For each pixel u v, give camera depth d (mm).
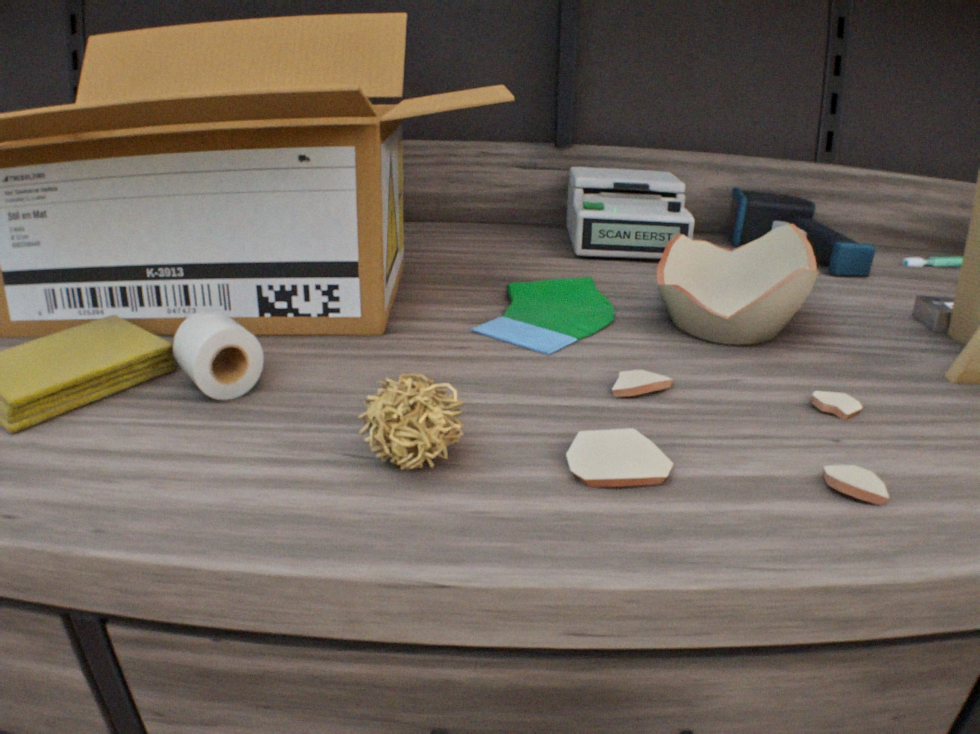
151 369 489
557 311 621
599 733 396
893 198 899
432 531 351
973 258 576
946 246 923
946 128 879
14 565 325
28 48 850
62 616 376
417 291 676
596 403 478
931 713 396
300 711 394
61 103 886
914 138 888
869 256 765
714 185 903
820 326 626
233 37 674
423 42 861
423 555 334
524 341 565
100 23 841
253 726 402
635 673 375
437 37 858
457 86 884
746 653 373
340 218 534
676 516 365
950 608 325
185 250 538
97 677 396
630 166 897
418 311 628
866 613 325
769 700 385
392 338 571
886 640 370
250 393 479
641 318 626
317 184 523
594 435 417
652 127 900
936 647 371
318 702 390
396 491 381
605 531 354
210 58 671
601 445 407
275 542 337
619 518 364
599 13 842
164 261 541
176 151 507
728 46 853
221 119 487
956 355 577
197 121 489
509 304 649
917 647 371
